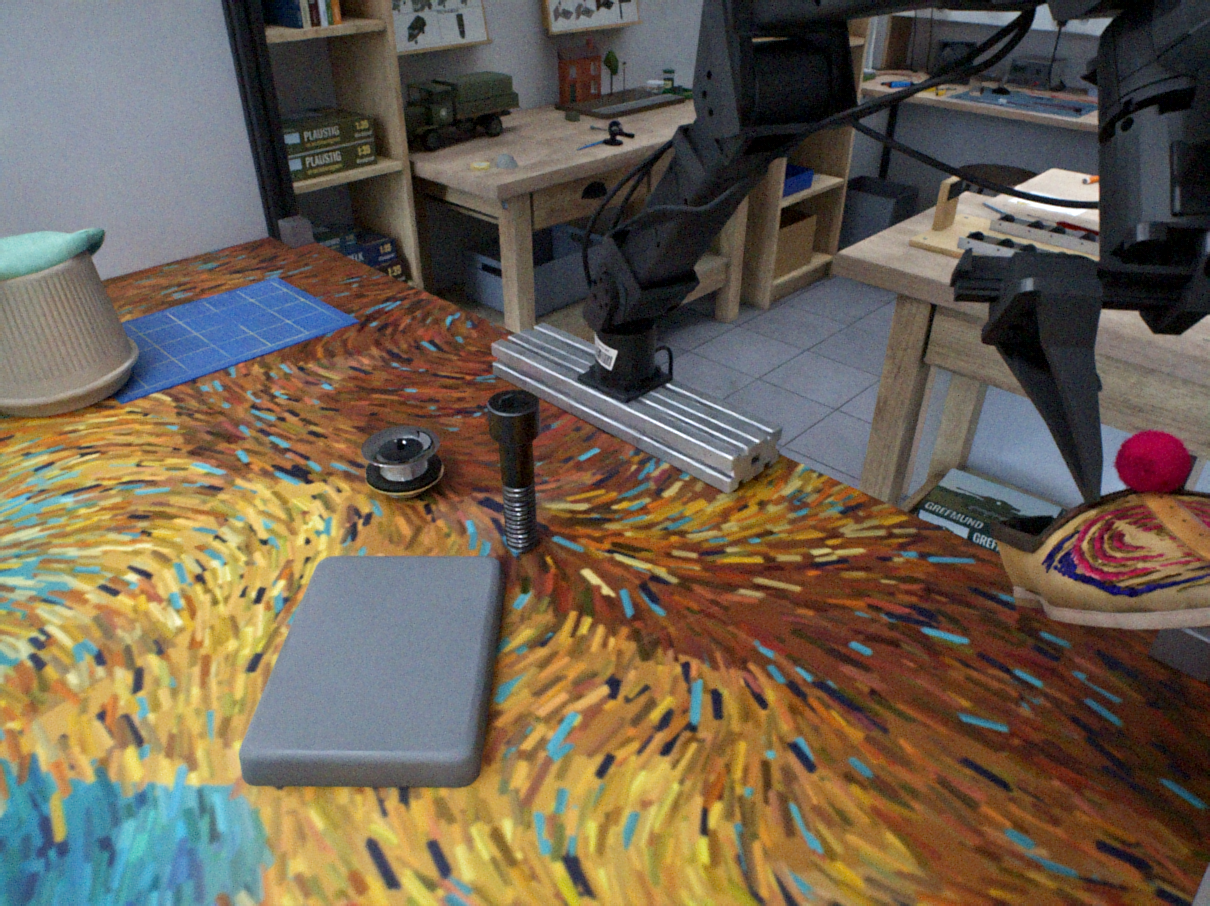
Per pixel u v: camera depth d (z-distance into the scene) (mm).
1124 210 331
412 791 529
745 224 3114
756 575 699
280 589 683
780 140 610
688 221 673
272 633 642
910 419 1605
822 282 3637
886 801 523
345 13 2219
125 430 886
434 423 898
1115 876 481
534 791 529
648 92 2985
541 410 921
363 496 789
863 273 1464
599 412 885
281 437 875
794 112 568
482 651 595
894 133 4020
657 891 475
